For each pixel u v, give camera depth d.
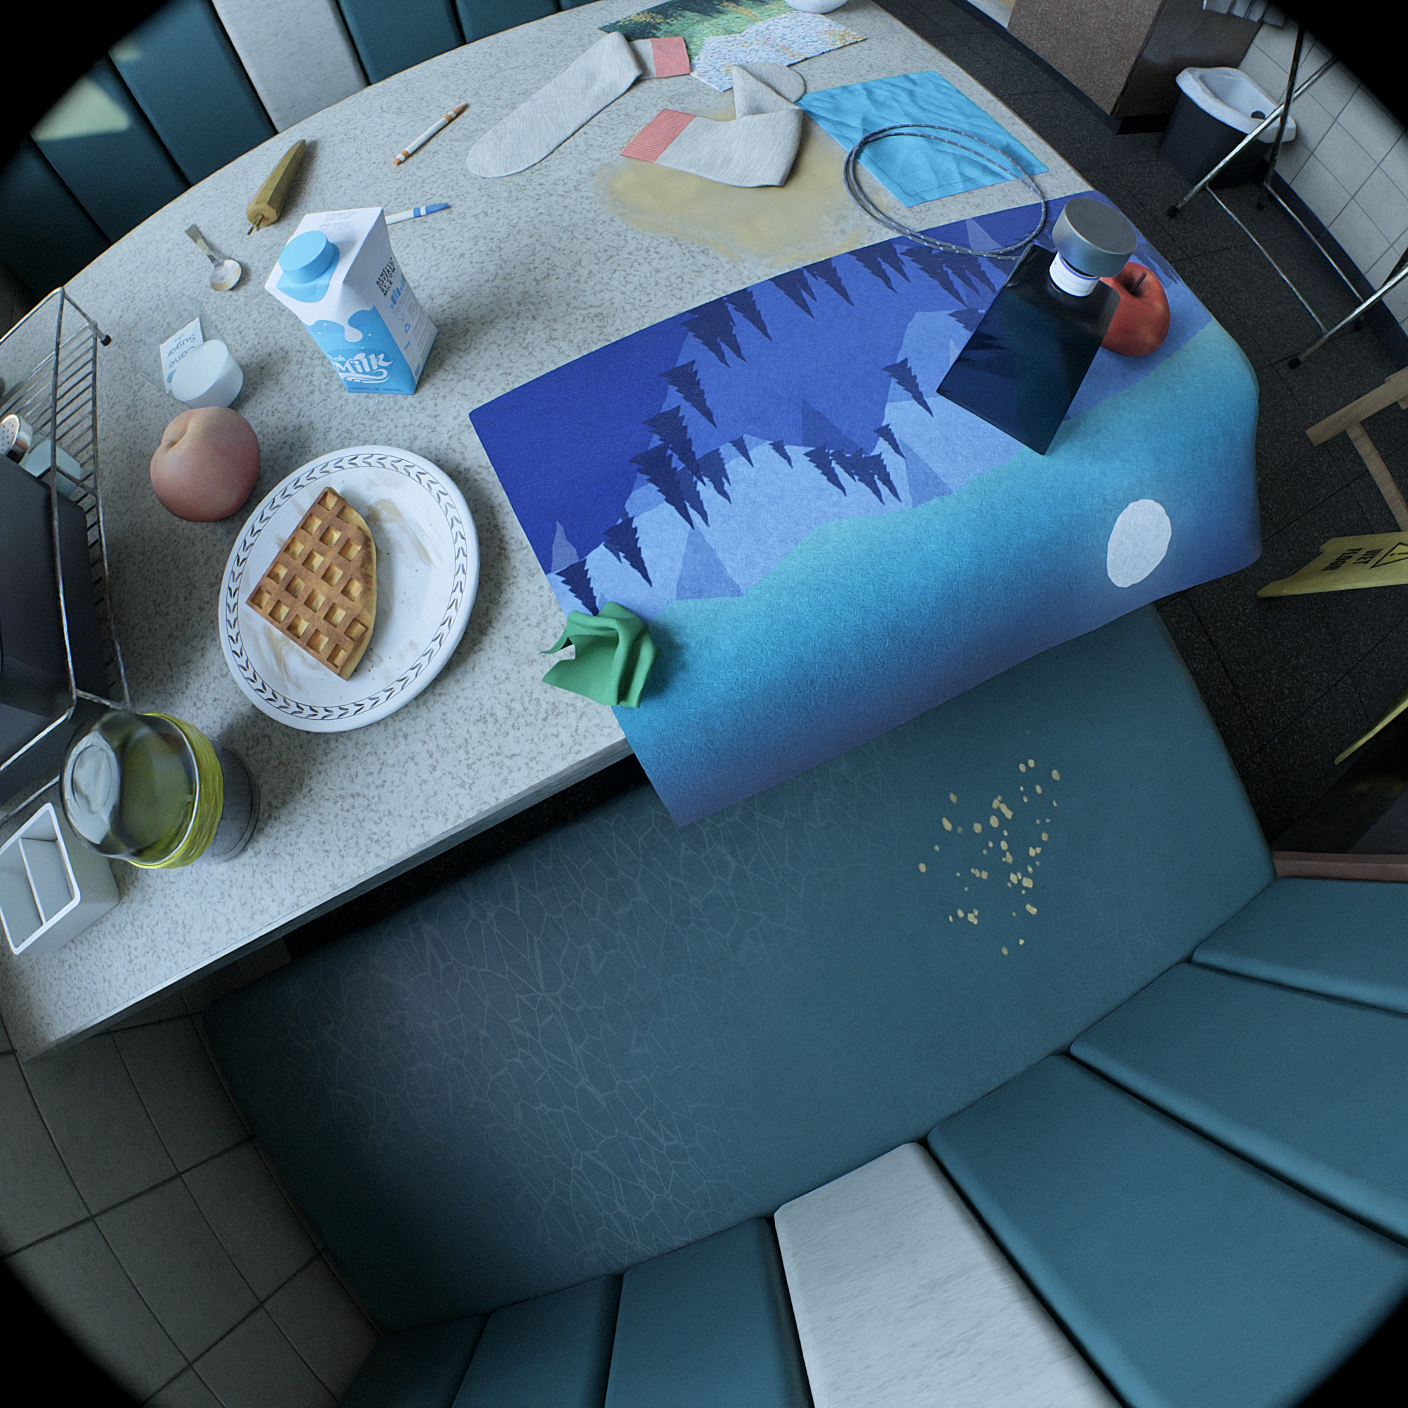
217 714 0.456
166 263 0.527
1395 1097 0.306
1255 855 0.726
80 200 0.693
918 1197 0.559
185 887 0.437
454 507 0.458
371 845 0.443
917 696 0.521
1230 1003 0.555
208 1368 0.406
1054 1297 0.360
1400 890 0.499
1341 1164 0.295
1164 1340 0.265
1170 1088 0.503
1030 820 0.734
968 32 1.540
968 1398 0.302
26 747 0.357
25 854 0.393
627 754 0.479
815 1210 0.617
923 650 0.488
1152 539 0.502
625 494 0.474
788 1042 0.700
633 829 0.733
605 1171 0.678
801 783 0.740
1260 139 1.155
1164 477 0.484
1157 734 0.748
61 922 0.390
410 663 0.445
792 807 0.737
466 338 0.500
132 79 0.571
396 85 0.561
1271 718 1.218
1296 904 0.624
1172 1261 0.323
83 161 0.634
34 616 0.346
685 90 0.548
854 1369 0.375
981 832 0.732
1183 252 1.399
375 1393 0.491
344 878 0.440
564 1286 0.655
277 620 0.439
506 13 0.833
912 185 0.526
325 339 0.413
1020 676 0.757
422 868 1.178
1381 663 1.237
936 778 0.741
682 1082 0.694
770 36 0.563
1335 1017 0.428
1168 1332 0.269
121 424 0.496
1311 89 1.048
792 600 0.459
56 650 0.362
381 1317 0.640
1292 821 1.188
